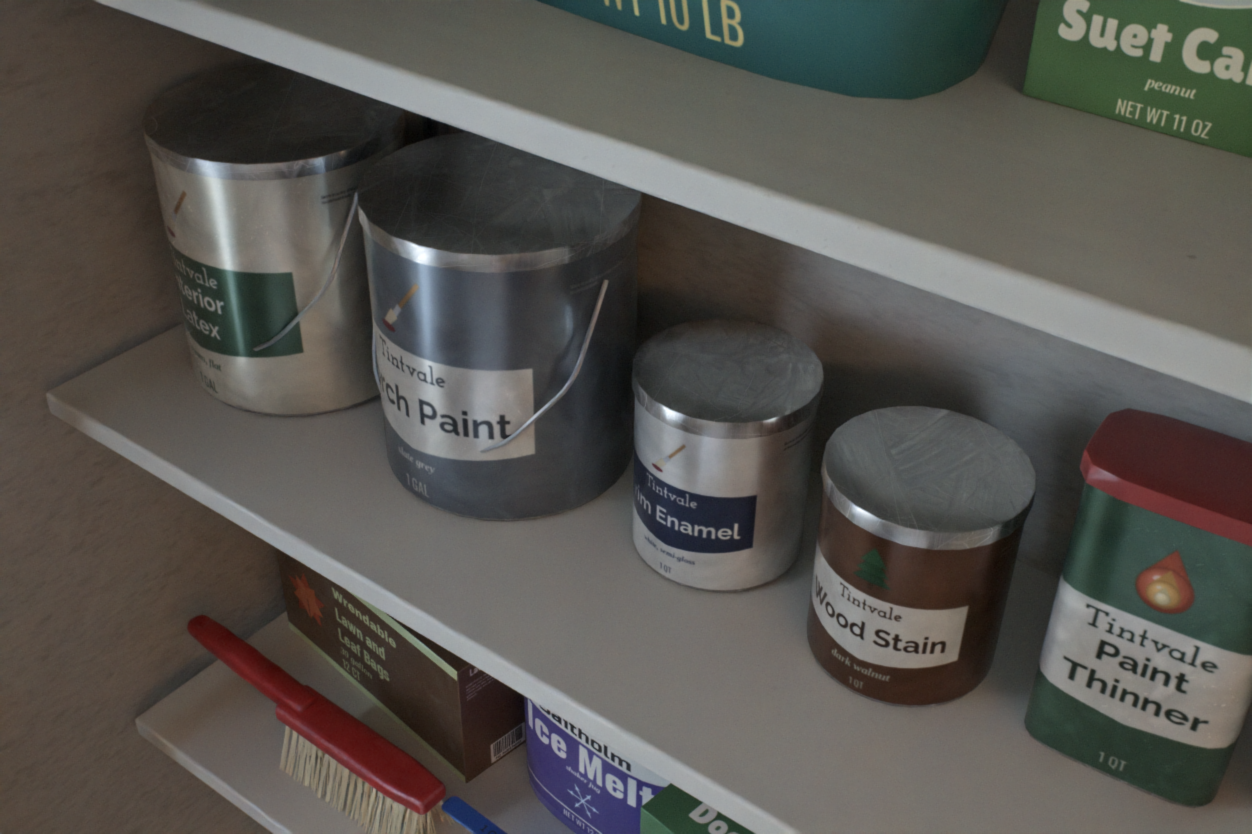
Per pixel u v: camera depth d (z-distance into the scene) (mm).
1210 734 669
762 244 880
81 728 1192
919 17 560
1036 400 809
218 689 1208
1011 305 475
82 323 1043
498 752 1141
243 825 1422
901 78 579
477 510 872
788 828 690
